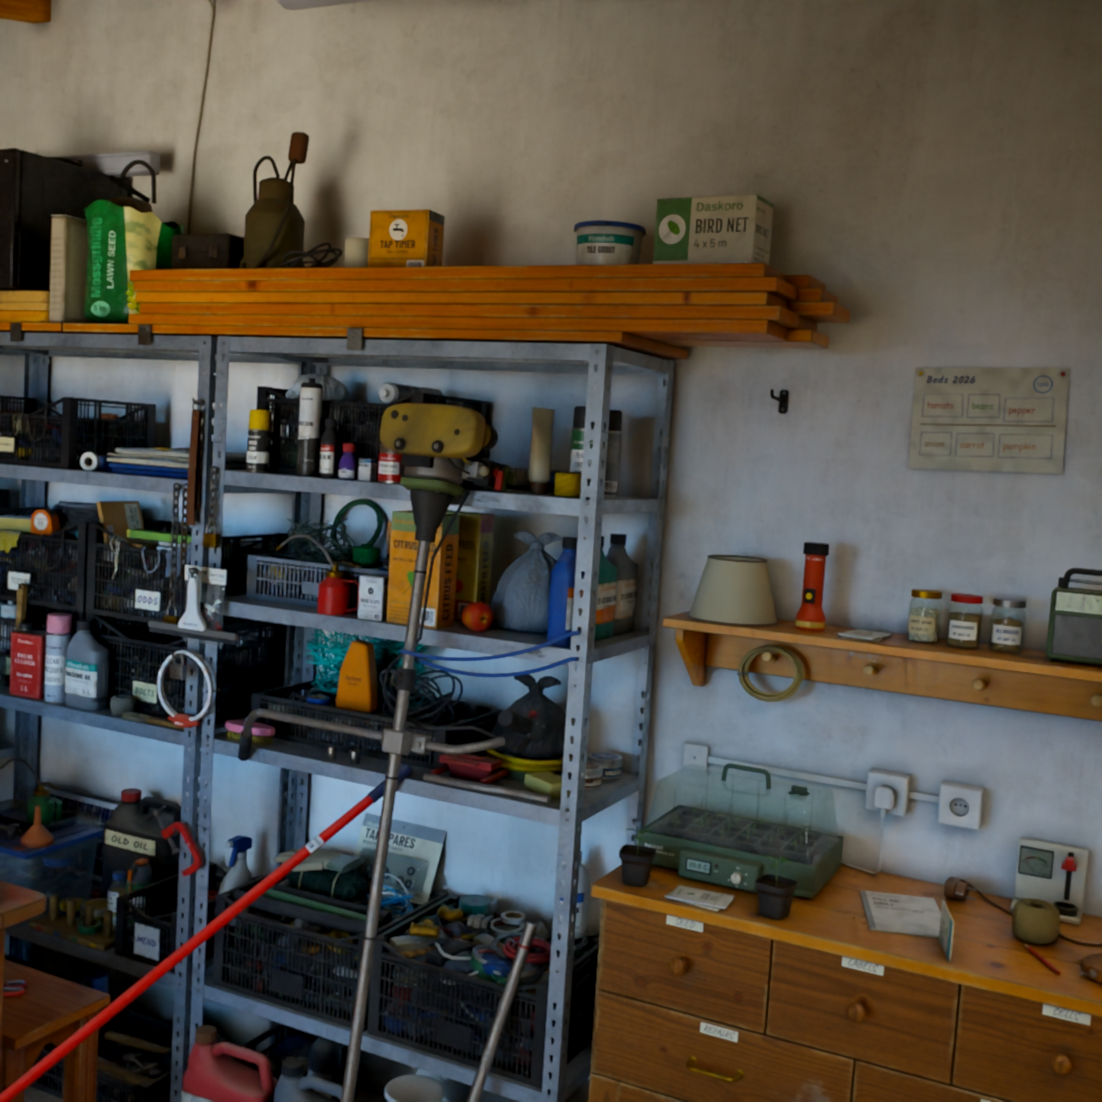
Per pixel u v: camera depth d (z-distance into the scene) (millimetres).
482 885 3141
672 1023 2433
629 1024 2475
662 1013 2442
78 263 3189
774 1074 2344
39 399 3729
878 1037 2253
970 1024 2179
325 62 3235
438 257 2784
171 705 3214
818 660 2705
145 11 3500
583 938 2926
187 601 2912
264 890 2601
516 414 3033
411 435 2499
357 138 3202
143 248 3101
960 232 2553
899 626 2646
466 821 3153
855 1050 2273
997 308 2528
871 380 2648
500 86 3010
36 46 3695
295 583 2971
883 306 2629
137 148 3537
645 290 2438
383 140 3167
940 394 2583
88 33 3600
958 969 2180
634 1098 2477
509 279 2572
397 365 3137
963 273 2554
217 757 3512
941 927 2297
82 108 3625
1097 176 2434
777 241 2724
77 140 3639
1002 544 2545
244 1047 2947
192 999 3063
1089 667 2325
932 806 2633
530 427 3018
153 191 3159
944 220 2566
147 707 3196
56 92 3668
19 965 3009
